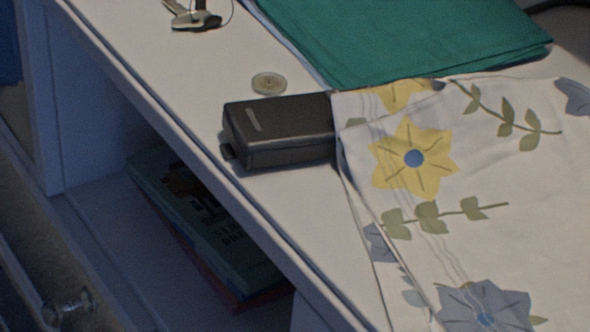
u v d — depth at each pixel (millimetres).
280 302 786
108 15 639
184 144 550
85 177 883
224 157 527
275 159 513
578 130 531
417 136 519
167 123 563
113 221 849
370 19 641
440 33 633
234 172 518
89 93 827
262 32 635
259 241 505
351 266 467
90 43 632
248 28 638
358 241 481
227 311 774
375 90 521
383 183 506
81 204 863
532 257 467
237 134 511
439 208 496
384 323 439
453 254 468
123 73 600
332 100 515
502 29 641
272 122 519
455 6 661
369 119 520
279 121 520
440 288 451
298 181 515
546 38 634
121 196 876
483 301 445
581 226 489
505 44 628
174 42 618
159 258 816
